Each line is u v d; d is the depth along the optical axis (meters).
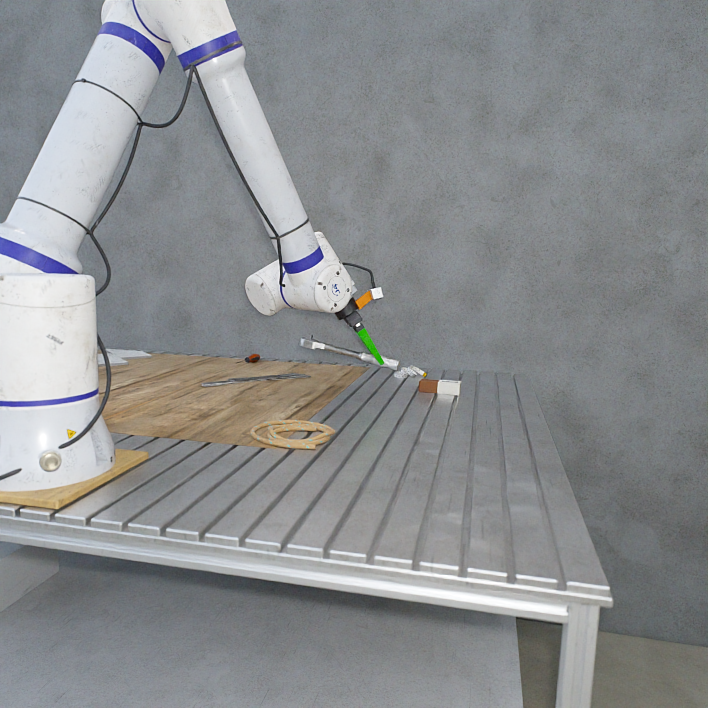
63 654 1.476
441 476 0.940
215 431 1.149
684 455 1.885
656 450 1.902
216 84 1.038
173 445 1.066
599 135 1.814
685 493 1.900
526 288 1.922
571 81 1.811
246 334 2.160
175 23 0.982
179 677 1.407
